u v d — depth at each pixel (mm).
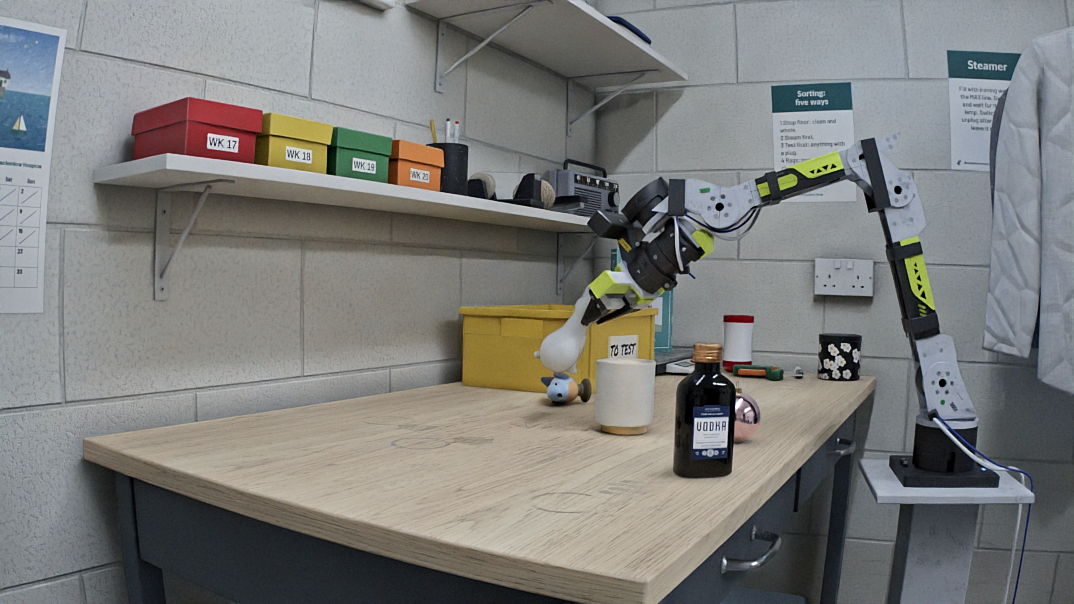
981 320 1723
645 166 2140
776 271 1977
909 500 942
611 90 2179
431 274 1596
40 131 852
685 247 1083
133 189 993
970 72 1700
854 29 1841
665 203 1084
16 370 844
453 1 1460
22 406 852
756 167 1991
